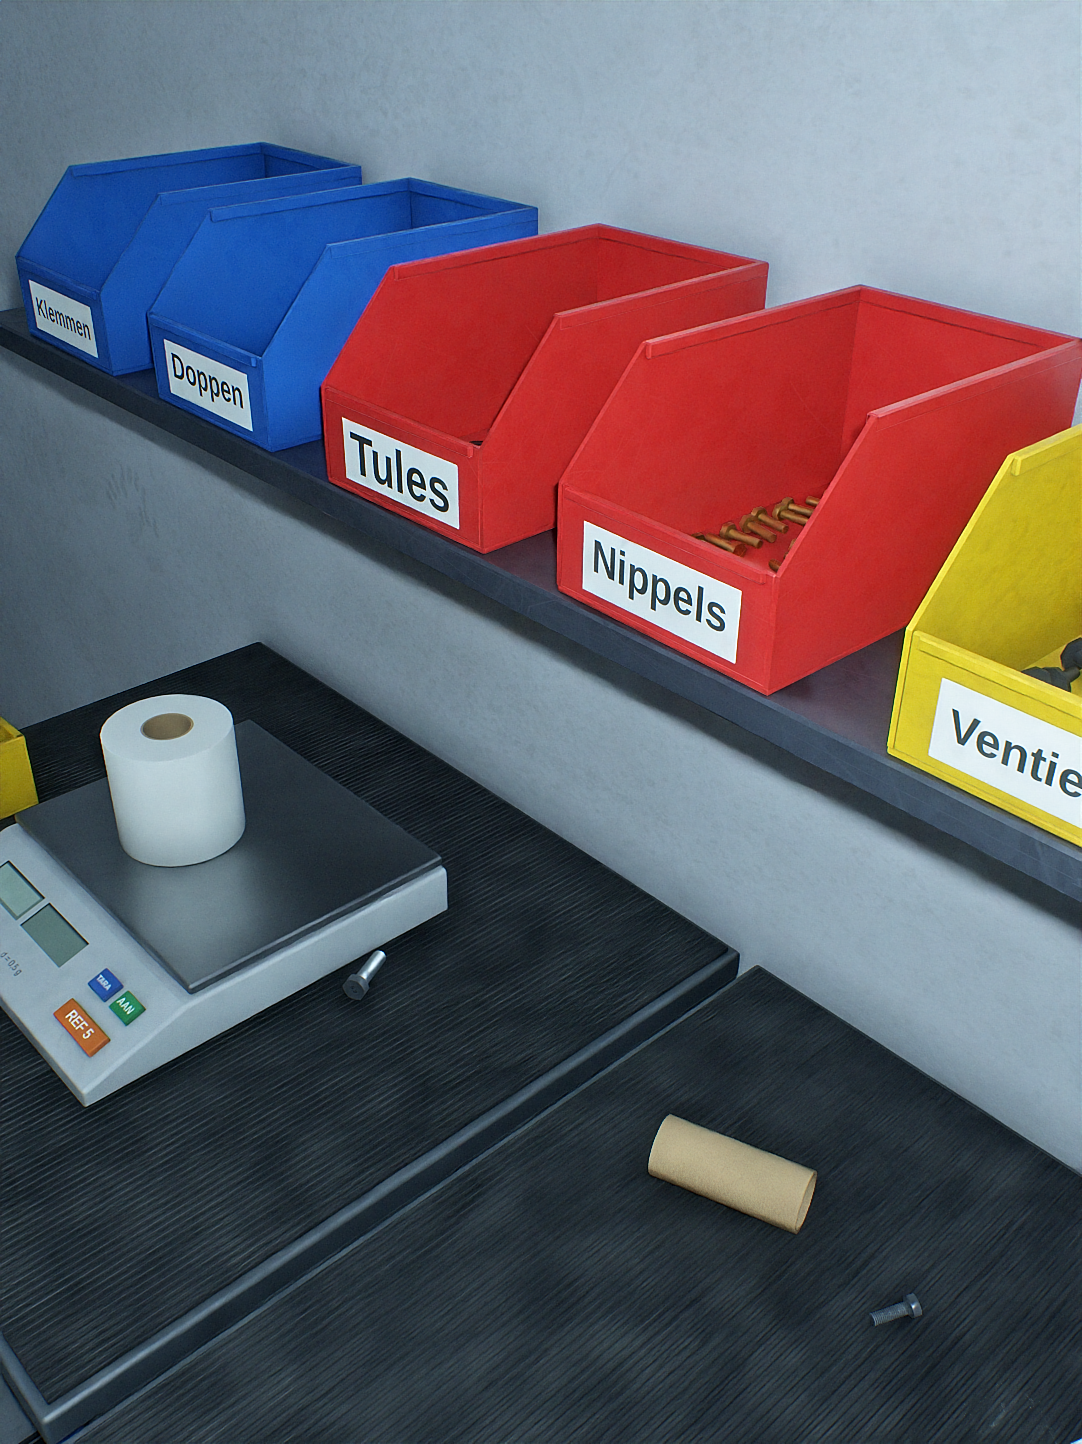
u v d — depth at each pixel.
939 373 0.806
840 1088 1.015
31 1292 0.866
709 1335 0.844
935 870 0.966
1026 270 0.763
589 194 0.984
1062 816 0.564
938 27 0.752
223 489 1.548
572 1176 0.946
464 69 1.033
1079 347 0.728
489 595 0.796
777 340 0.794
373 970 1.105
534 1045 1.050
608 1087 1.015
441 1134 0.976
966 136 0.762
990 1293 0.870
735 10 0.843
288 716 1.451
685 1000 1.115
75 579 1.974
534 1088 1.019
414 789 1.339
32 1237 0.901
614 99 0.937
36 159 1.604
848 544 0.658
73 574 1.973
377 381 0.882
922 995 1.018
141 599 1.825
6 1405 0.873
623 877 1.232
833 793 1.013
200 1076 1.021
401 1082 1.017
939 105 0.767
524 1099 1.012
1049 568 0.655
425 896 1.146
